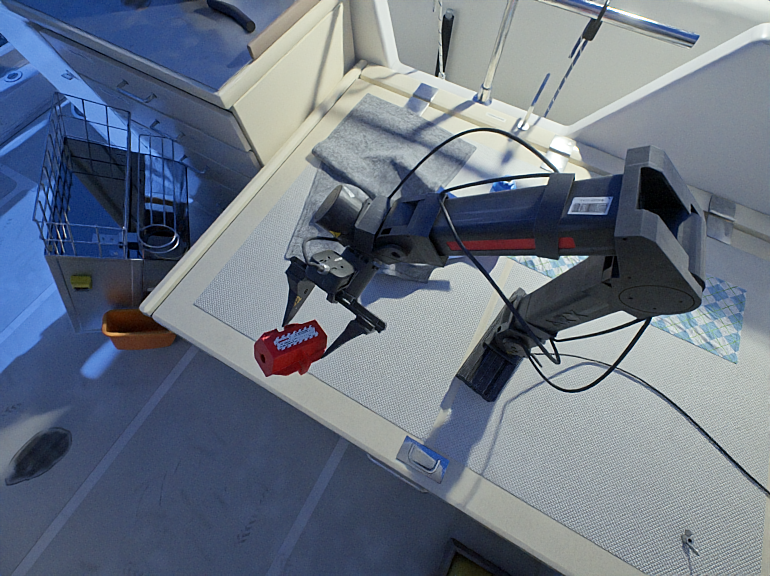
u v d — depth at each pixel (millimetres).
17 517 1071
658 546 535
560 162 843
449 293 700
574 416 610
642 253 220
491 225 291
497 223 288
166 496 1101
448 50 1314
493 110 916
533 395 623
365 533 1072
